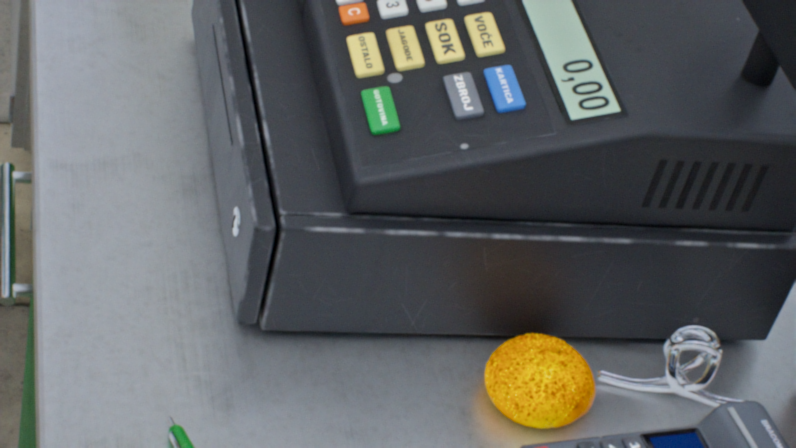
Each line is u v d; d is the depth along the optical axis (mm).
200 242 1121
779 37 1028
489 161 1007
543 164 1014
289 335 1070
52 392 990
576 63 1065
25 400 1610
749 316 1129
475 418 1047
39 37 1263
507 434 1042
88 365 1013
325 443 1004
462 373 1076
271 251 1013
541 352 1054
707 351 1064
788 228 1092
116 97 1225
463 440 1030
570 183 1029
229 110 1103
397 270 1038
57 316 1040
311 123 1083
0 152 2504
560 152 1011
